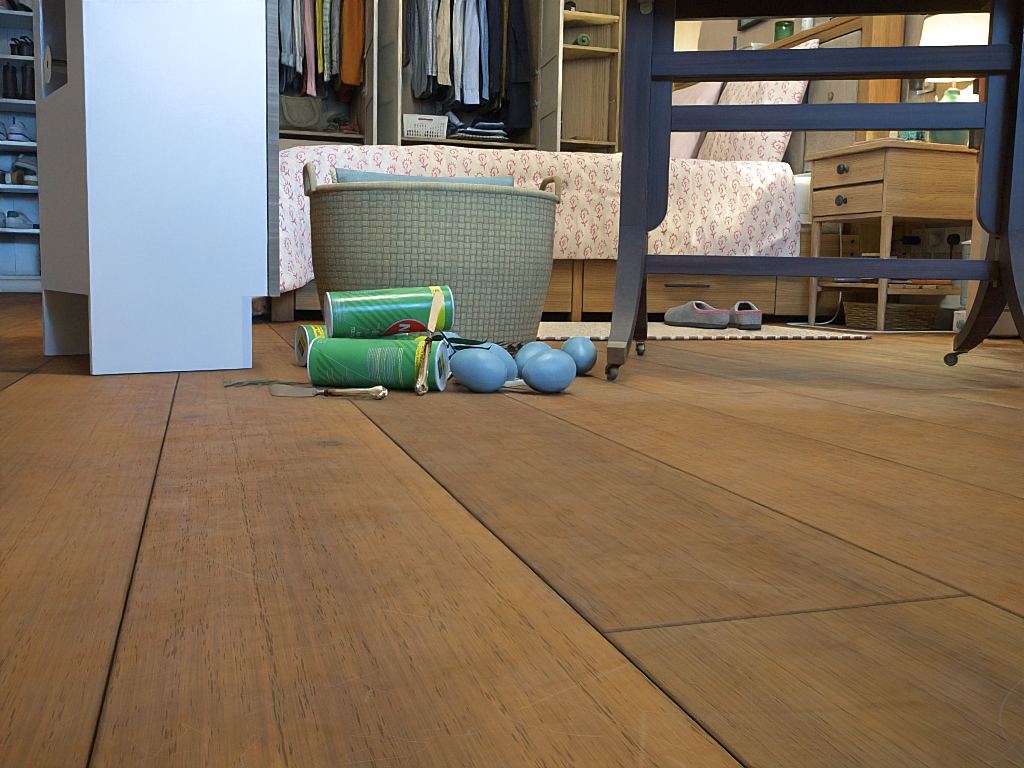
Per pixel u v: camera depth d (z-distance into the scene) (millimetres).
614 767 315
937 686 383
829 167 3203
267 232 1519
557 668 393
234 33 1452
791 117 1591
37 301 3985
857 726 347
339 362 1282
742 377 1552
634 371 1611
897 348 2293
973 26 2948
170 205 1422
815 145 3695
